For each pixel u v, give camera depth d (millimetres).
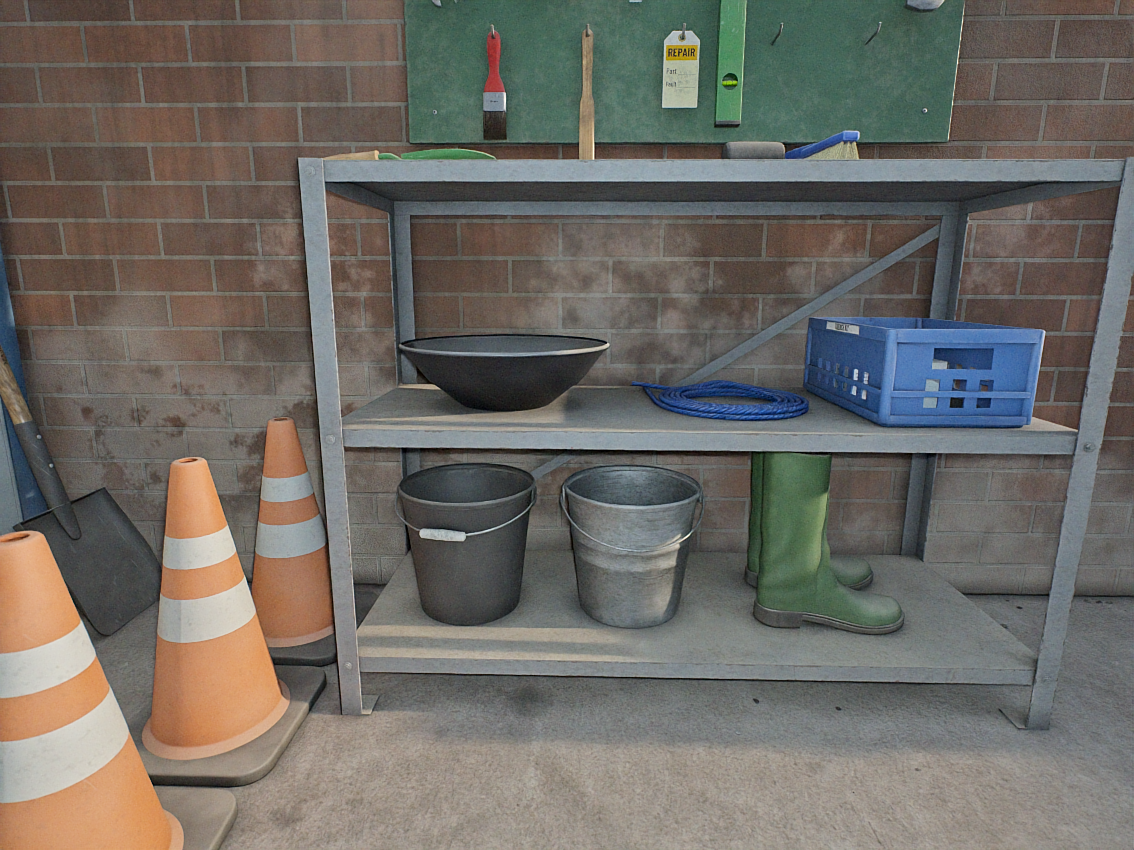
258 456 1631
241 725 1086
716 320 1528
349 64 1432
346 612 1142
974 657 1170
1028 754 1094
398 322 1519
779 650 1190
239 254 1526
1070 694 1255
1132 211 966
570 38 1380
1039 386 1541
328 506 1101
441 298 1535
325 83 1441
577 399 1357
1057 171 962
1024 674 1138
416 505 1206
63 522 1469
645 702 1226
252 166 1483
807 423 1131
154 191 1501
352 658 1161
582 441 1070
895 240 1479
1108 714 1197
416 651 1182
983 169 964
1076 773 1052
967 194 1320
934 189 1254
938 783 1030
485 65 1396
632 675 1159
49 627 739
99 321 1569
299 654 1338
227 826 924
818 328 1385
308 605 1392
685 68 1355
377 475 1633
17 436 1431
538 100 1408
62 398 1613
